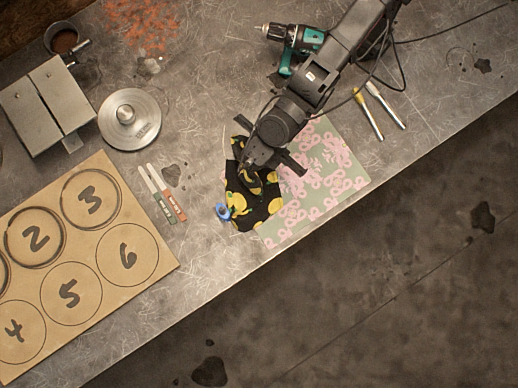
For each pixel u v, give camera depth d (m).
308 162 1.437
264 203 1.418
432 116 1.460
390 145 1.449
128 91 1.437
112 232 1.388
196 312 2.272
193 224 1.420
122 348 1.376
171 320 1.386
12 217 1.384
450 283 2.284
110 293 1.366
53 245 1.383
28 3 1.361
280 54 1.486
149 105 1.432
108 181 1.406
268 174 1.431
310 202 1.422
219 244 1.413
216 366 2.237
